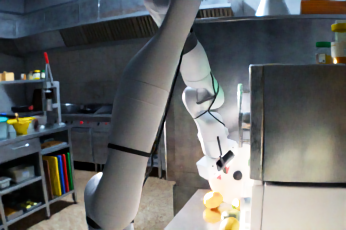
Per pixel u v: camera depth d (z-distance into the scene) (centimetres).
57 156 297.2
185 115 143.7
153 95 51.0
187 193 148.7
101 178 50.1
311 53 119.3
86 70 510.3
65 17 388.4
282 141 65.0
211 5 316.5
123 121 50.5
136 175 51.5
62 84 533.7
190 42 63.5
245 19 127.3
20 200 278.1
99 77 502.3
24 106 532.9
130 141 50.5
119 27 446.8
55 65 534.8
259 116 66.2
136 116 50.5
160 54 50.8
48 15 399.3
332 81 59.6
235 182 119.9
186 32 54.0
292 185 67.3
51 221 272.8
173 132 147.1
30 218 276.2
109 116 412.0
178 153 147.6
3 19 404.1
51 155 300.3
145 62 50.6
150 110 51.1
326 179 62.5
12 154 234.6
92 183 54.4
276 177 66.4
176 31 51.6
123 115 50.7
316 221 65.2
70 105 454.1
